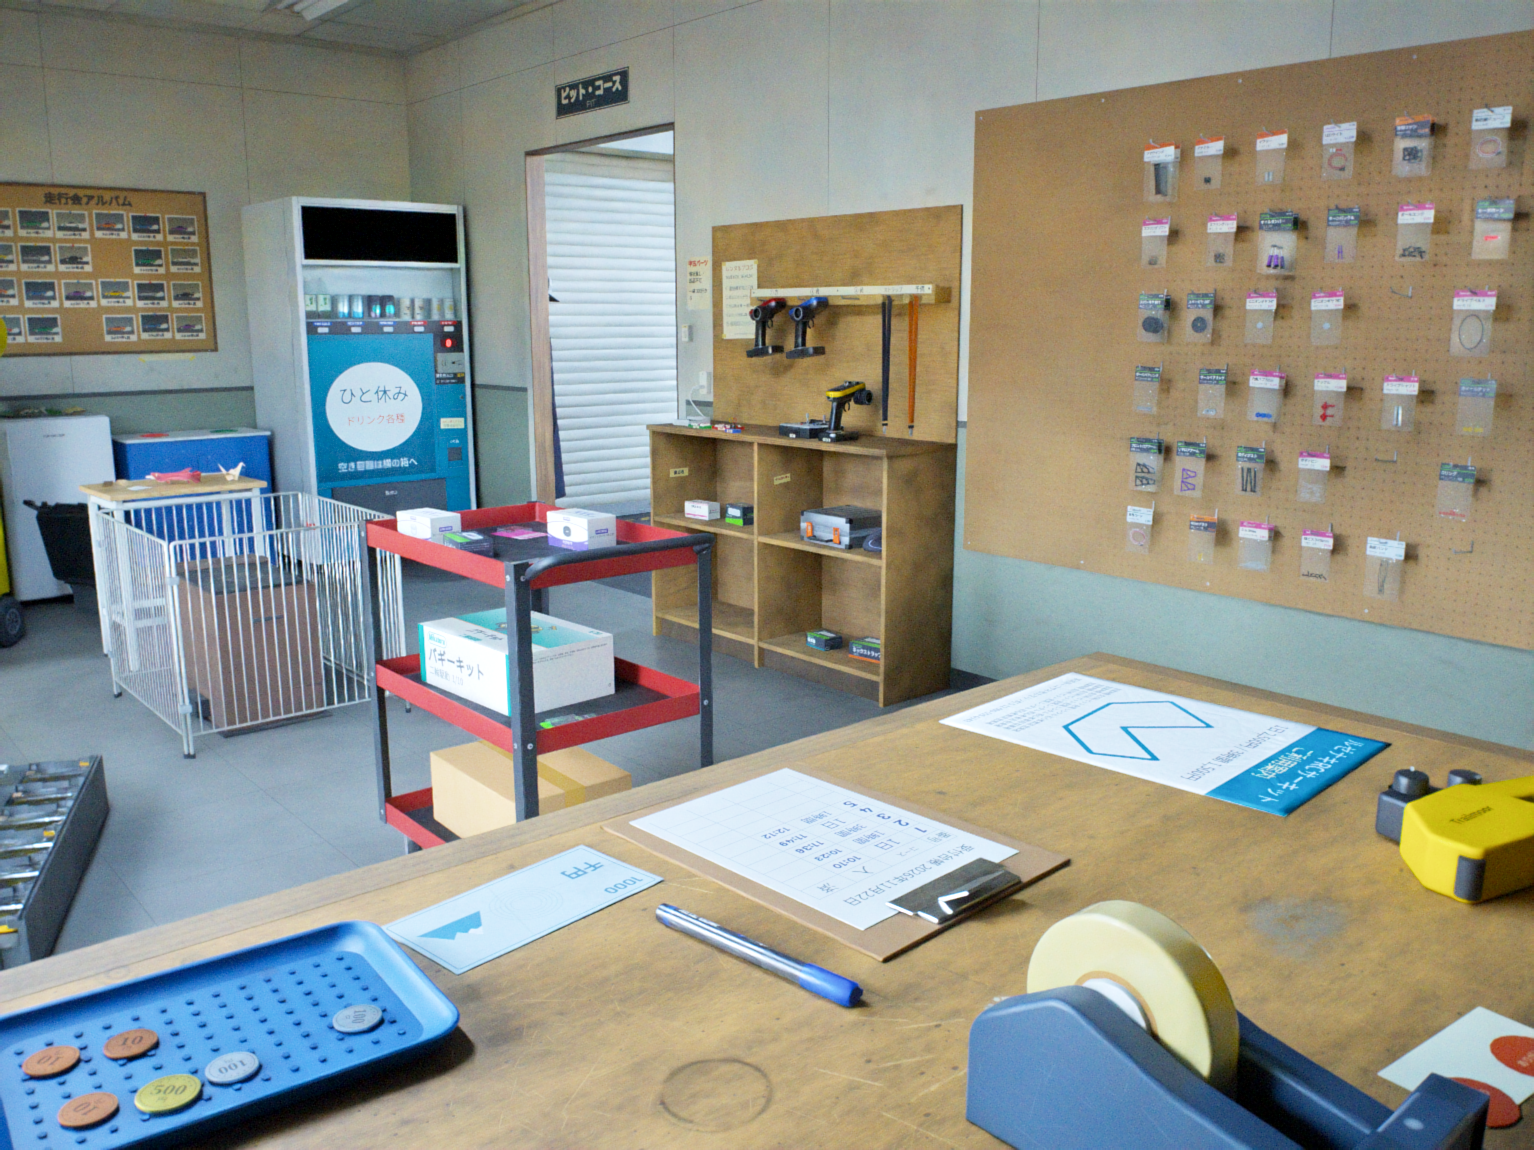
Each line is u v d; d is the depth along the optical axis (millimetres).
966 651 4255
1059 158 3689
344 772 3518
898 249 4225
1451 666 3055
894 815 847
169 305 6144
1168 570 3599
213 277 6271
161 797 3325
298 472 6128
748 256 4807
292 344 5980
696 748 3722
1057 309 3767
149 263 6054
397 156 6805
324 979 631
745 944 658
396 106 6758
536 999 623
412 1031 585
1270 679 3426
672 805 866
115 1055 557
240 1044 572
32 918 2371
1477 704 3020
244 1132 517
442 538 2641
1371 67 2985
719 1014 610
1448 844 723
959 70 3949
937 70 4015
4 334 4818
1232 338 3355
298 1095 530
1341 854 789
